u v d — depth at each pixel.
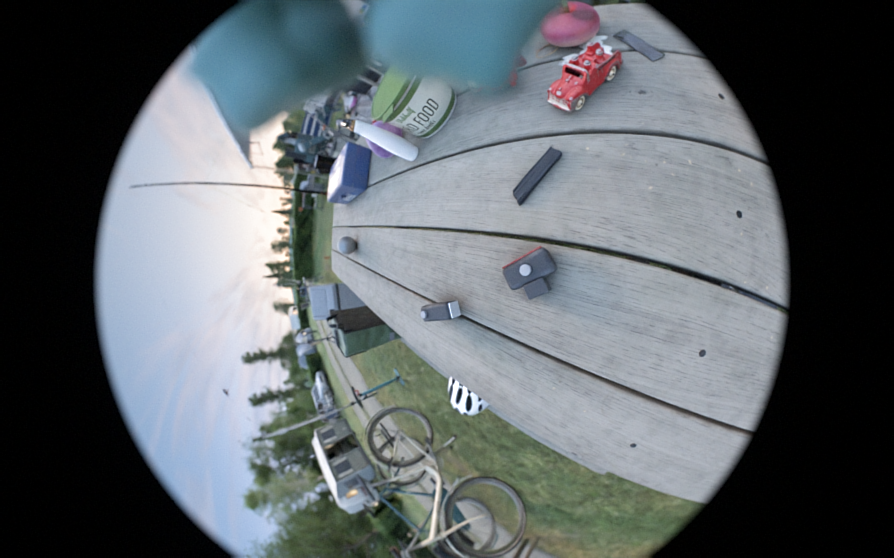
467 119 0.232
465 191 0.255
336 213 0.848
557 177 0.162
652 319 0.107
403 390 1.988
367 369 2.878
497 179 0.215
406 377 1.877
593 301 0.151
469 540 0.747
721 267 0.053
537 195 0.182
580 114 0.124
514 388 0.222
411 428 1.990
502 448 1.015
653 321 0.107
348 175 0.462
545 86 0.139
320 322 7.796
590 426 0.143
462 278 0.276
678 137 0.062
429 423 1.585
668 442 0.069
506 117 0.188
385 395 2.465
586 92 0.101
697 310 0.073
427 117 0.241
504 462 0.998
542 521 0.674
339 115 4.162
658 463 0.067
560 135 0.155
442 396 1.455
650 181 0.095
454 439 1.396
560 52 0.106
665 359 0.094
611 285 0.137
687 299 0.081
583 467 0.591
